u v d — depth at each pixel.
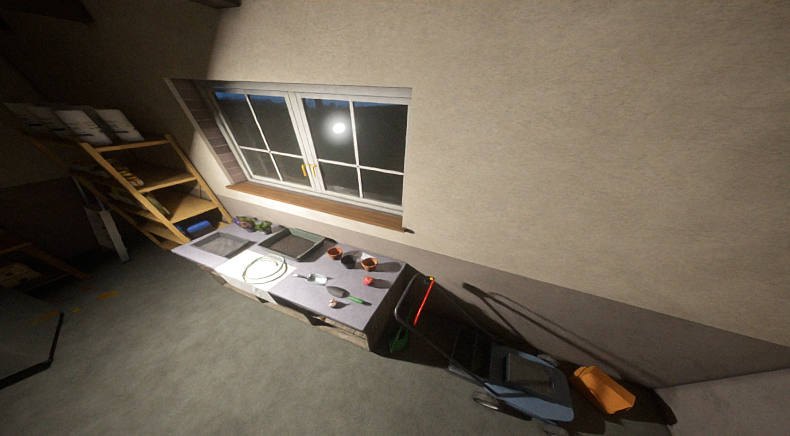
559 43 0.602
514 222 1.043
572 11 0.557
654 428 1.370
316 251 1.696
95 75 1.495
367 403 1.418
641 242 0.884
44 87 1.884
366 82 0.862
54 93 1.890
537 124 0.746
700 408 1.265
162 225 2.232
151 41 1.121
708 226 0.761
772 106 0.541
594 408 1.447
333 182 4.806
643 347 1.289
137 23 1.078
